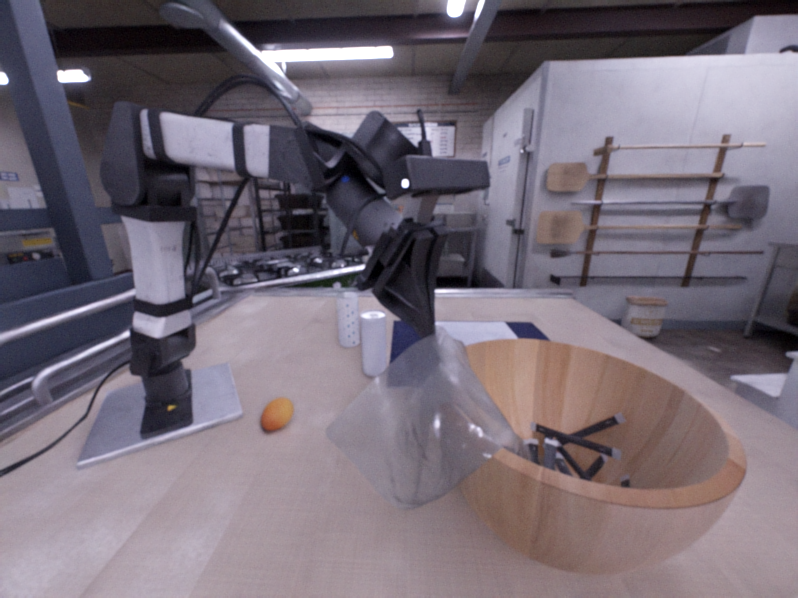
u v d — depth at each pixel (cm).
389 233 30.3
